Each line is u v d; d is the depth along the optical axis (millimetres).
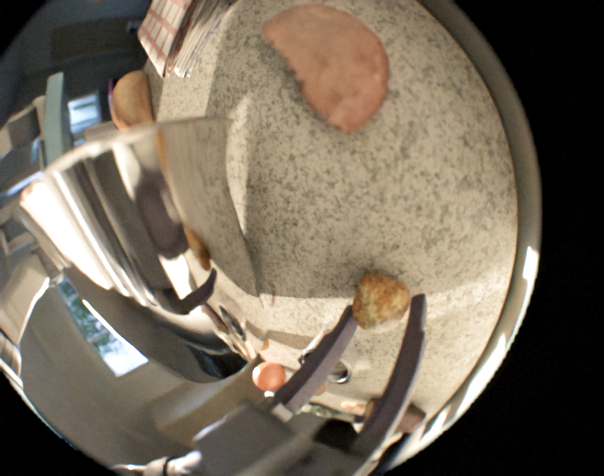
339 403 214
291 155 126
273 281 200
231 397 1157
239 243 131
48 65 873
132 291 70
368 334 125
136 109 222
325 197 120
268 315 243
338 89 57
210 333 102
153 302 77
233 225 124
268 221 170
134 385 1035
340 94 58
